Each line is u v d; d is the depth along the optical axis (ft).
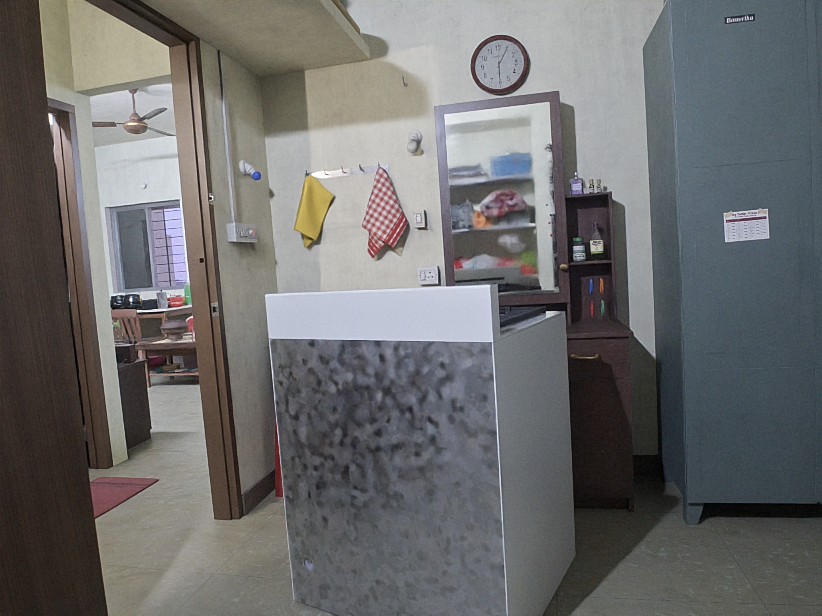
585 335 7.259
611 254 8.001
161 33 7.138
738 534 6.637
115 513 8.508
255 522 7.929
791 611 5.151
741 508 7.285
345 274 9.400
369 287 9.331
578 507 7.687
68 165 10.158
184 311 22.190
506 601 4.619
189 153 7.661
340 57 8.777
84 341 10.421
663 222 7.418
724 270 6.526
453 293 4.588
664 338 7.723
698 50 6.373
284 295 5.563
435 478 4.859
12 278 4.402
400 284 9.213
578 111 8.383
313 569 5.748
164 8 6.704
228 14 7.008
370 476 5.230
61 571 4.715
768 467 6.609
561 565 5.967
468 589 4.800
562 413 6.075
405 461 5.006
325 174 9.163
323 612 5.722
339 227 9.349
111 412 10.773
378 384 5.074
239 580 6.426
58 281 4.971
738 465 6.681
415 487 4.978
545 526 5.512
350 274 9.381
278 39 7.906
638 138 8.237
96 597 5.166
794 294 6.385
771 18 6.178
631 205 8.342
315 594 5.772
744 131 6.347
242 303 8.494
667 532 6.833
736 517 7.057
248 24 7.344
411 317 4.820
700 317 6.629
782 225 6.349
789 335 6.435
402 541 5.115
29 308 4.576
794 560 5.983
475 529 4.704
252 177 8.651
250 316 8.713
